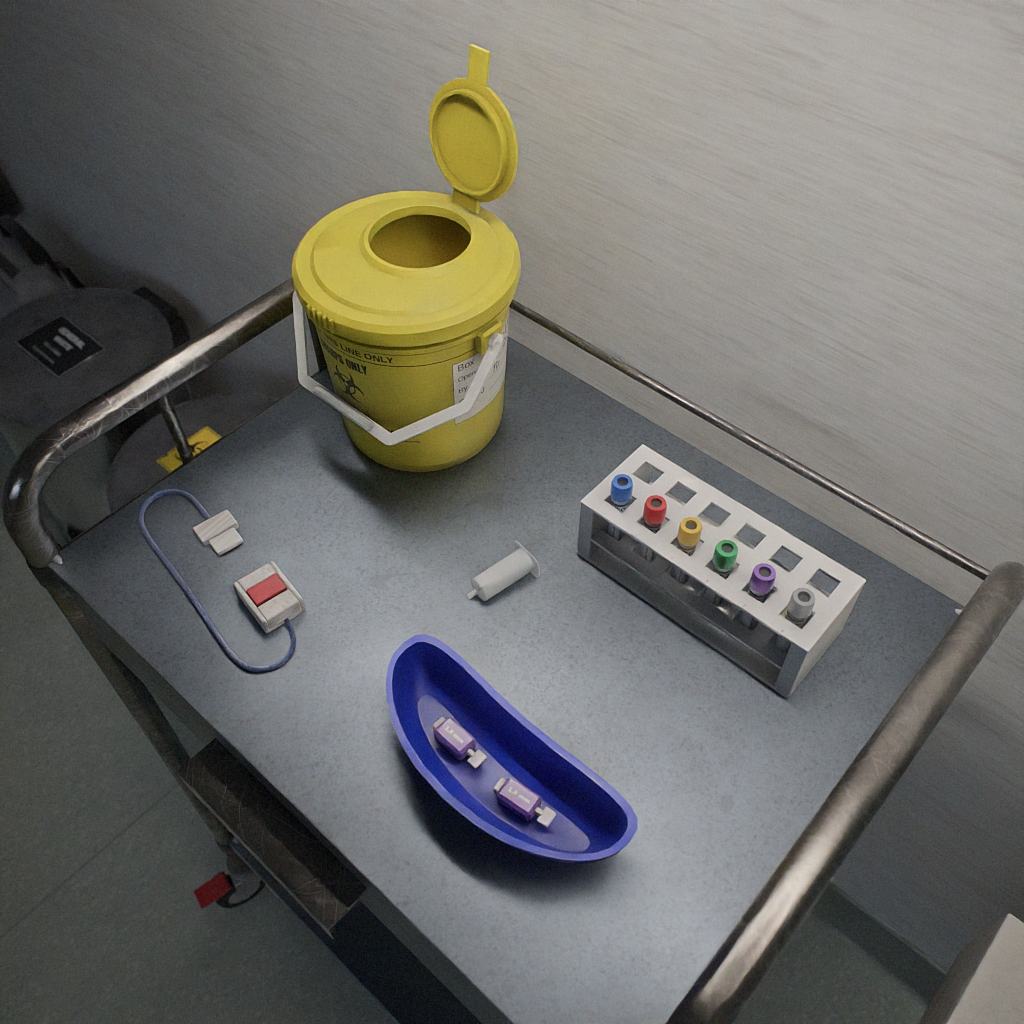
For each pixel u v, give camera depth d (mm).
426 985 1127
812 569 674
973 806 978
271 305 802
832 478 836
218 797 678
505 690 690
